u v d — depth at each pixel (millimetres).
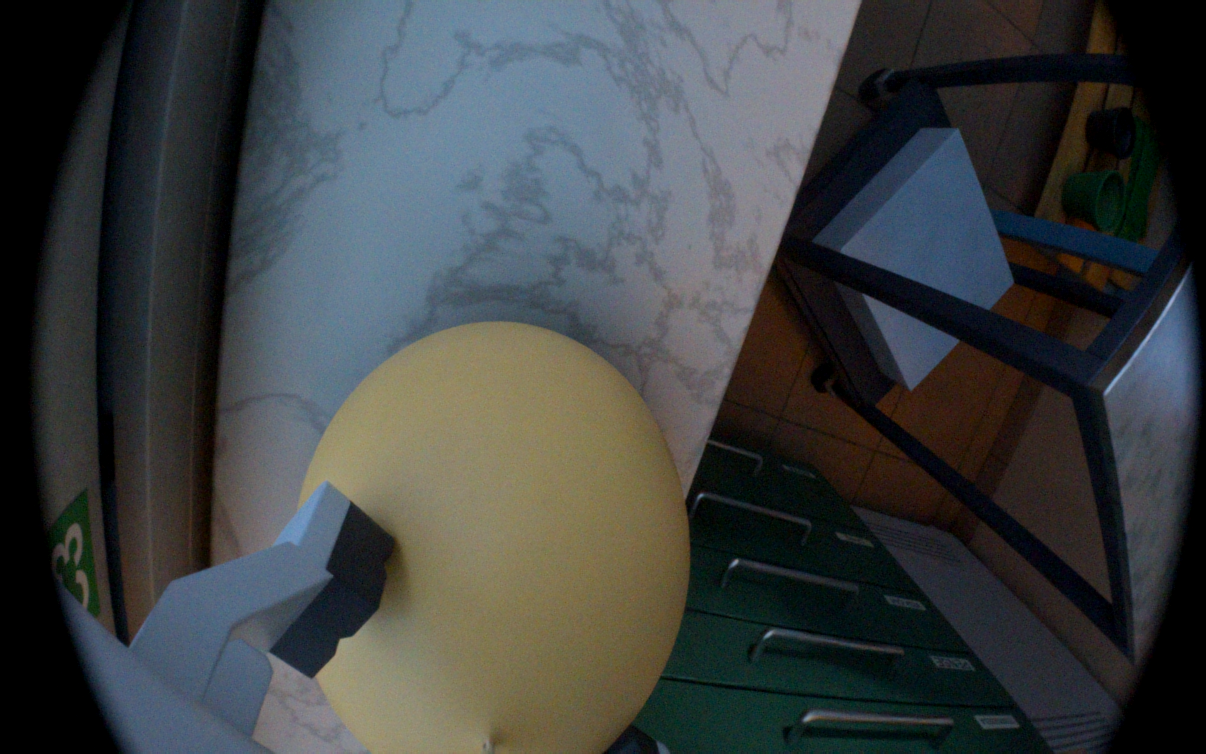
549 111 150
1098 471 416
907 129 937
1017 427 1432
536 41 144
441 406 99
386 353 164
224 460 165
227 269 148
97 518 127
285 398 163
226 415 161
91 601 126
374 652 88
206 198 137
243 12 129
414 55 140
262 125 138
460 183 152
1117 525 426
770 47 154
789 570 705
